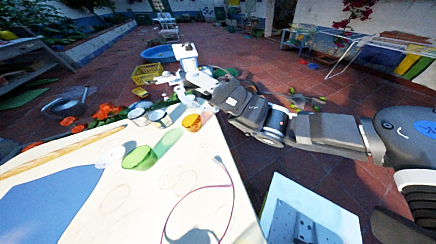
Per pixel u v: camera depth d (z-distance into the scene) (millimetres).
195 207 352
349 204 735
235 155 966
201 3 7700
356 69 2292
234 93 233
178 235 309
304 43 2866
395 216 120
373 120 180
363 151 166
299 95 1558
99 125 761
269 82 1878
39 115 1284
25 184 391
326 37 2584
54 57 1854
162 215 338
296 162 927
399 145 142
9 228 315
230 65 2387
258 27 4667
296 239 383
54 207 348
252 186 803
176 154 475
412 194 116
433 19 1444
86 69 2177
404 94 1659
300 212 457
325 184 815
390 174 868
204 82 224
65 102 1293
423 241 94
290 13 6819
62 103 1278
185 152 481
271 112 273
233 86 234
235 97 230
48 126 1172
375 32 1908
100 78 1924
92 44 2695
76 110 1263
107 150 485
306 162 928
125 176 413
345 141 172
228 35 4677
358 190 791
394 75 1880
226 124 1214
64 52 2031
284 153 983
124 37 4224
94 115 874
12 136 1081
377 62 1416
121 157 463
